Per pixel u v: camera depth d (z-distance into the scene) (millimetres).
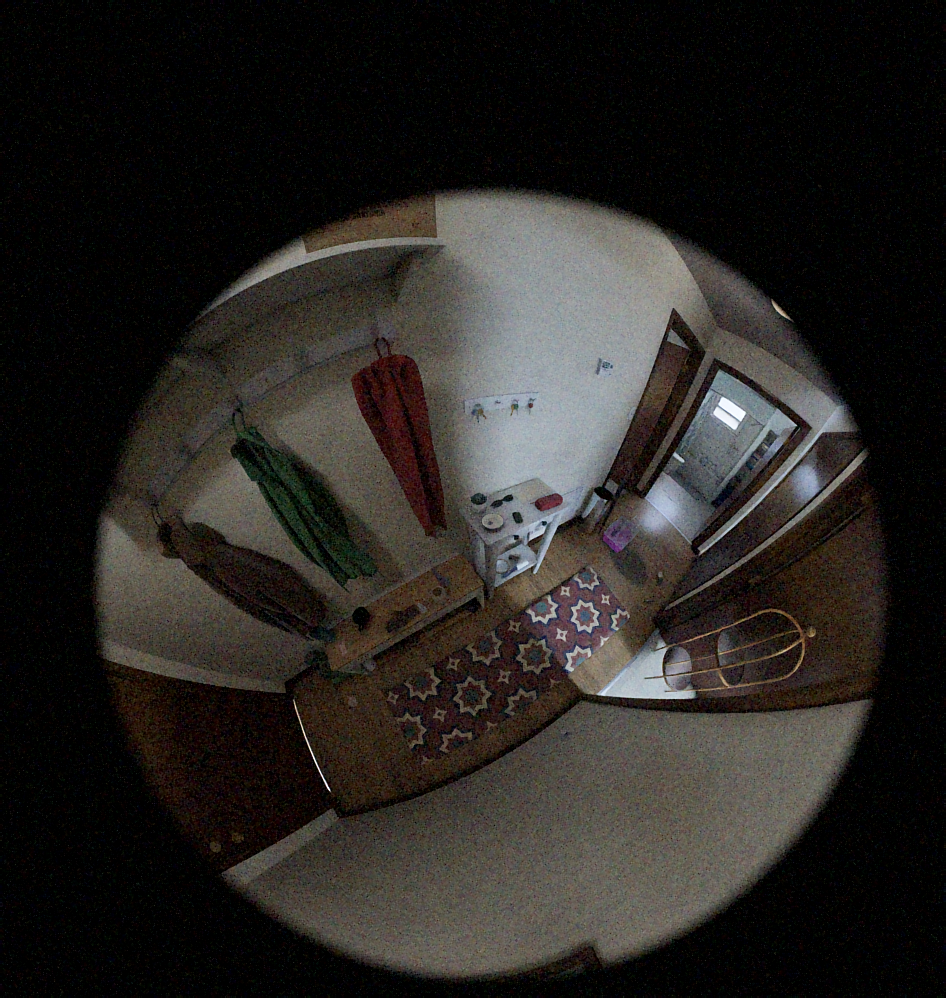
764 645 549
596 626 1526
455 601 1195
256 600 463
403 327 251
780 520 434
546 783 566
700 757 228
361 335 213
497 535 925
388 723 1199
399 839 439
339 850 320
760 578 549
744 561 682
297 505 411
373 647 1019
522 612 1586
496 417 682
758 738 125
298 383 225
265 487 319
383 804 860
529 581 1717
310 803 607
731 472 1805
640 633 1495
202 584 318
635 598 1643
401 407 407
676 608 1257
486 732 1203
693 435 2147
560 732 871
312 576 757
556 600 1629
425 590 1174
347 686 1298
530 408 684
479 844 345
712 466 2383
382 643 1046
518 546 1632
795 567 313
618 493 1481
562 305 287
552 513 995
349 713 1201
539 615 1574
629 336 425
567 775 547
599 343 463
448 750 1129
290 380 201
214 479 207
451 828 476
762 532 604
